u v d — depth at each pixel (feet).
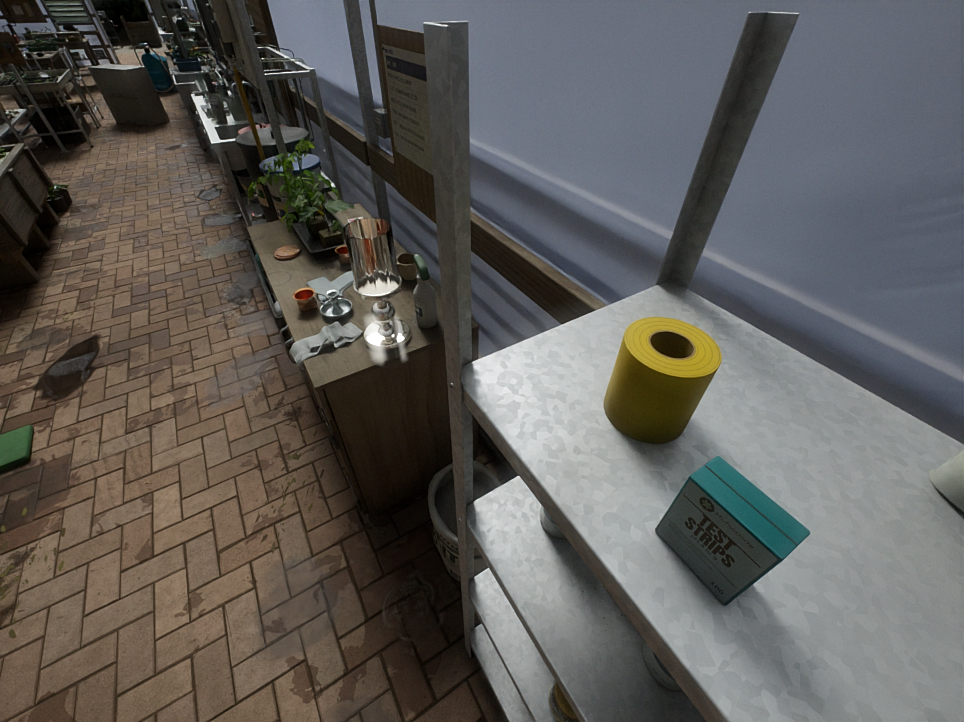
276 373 7.910
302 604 4.965
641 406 1.318
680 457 1.366
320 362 4.069
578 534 1.181
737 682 0.924
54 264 10.951
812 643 0.980
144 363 8.099
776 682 0.924
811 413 1.510
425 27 0.928
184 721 4.167
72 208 13.681
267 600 4.993
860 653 0.965
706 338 1.320
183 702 4.278
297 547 5.468
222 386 7.660
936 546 1.152
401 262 5.227
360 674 4.463
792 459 1.362
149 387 7.622
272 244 5.911
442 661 4.551
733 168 1.745
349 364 4.050
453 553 4.621
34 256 11.249
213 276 10.545
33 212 10.817
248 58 5.899
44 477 6.219
